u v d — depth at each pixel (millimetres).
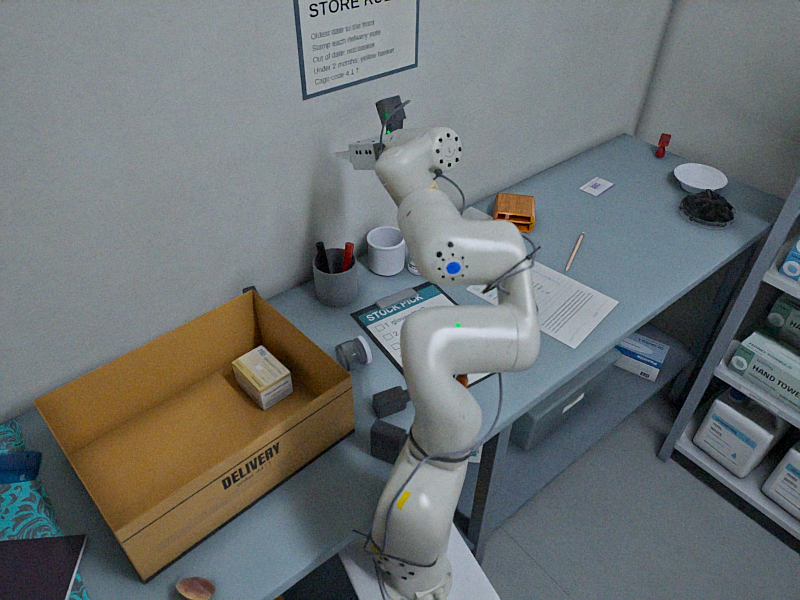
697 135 1996
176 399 1195
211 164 1150
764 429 1832
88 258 1090
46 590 909
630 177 1878
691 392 1927
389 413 1168
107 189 1047
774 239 1522
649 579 1841
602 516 1995
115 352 1233
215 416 1165
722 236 1646
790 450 1791
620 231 1657
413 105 1404
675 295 1460
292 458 1039
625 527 1967
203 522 951
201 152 1123
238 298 1192
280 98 1171
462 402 714
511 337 716
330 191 1379
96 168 1016
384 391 1164
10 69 866
